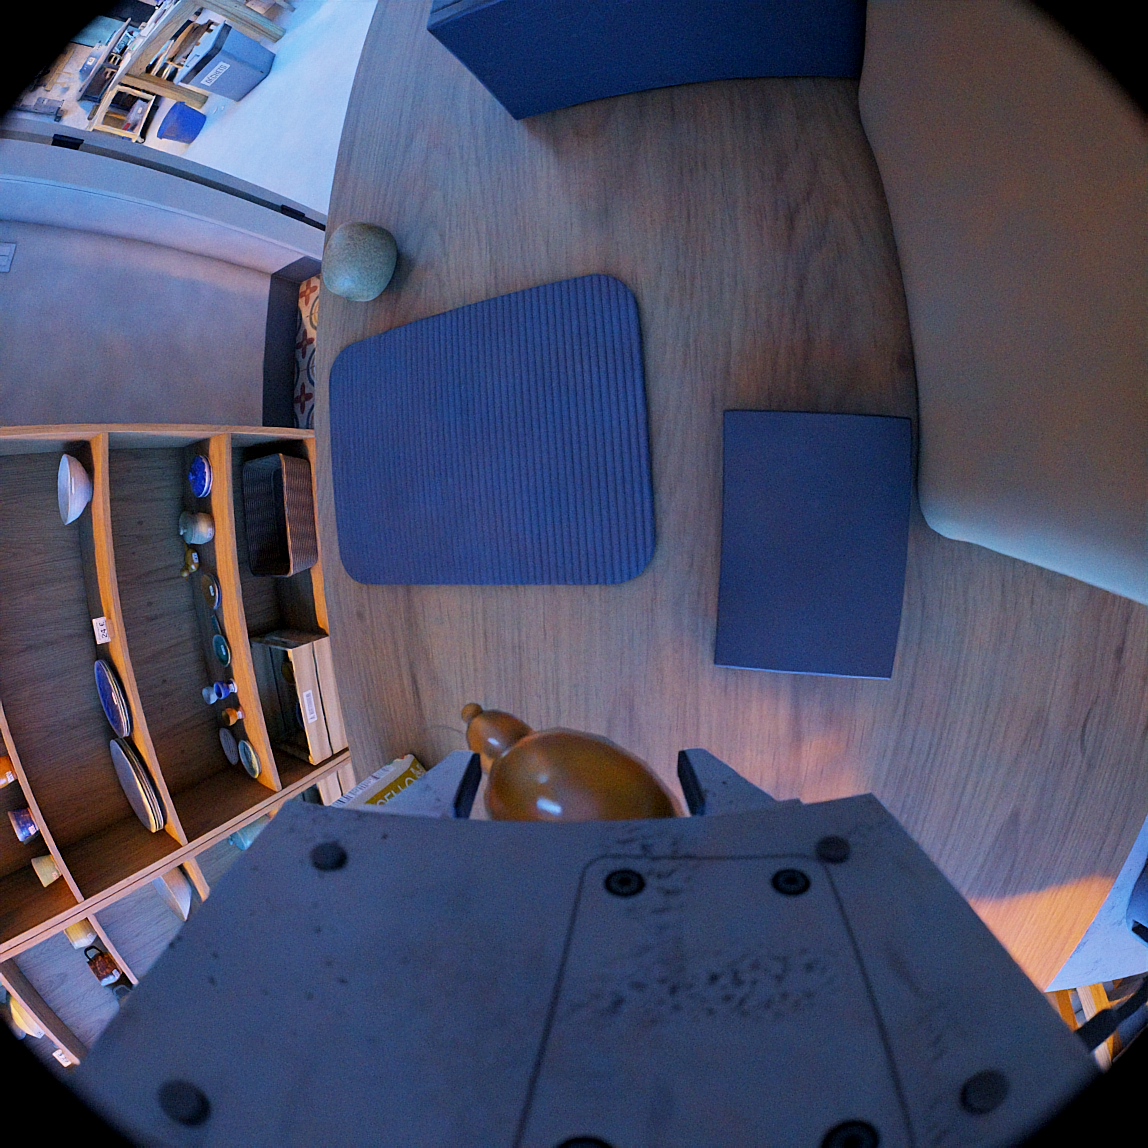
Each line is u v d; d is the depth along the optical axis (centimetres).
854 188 17.4
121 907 81.4
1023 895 18.1
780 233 19.3
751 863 7.1
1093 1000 47.6
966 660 19.1
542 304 23.6
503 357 24.8
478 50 15.6
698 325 21.5
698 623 23.7
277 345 144.2
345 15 125.9
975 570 18.5
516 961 5.3
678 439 22.7
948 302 12.9
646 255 21.7
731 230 20.0
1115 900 19.3
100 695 87.8
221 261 115.4
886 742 21.0
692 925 5.9
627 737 25.9
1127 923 17.8
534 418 24.7
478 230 24.6
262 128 150.8
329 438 30.5
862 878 6.2
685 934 5.7
